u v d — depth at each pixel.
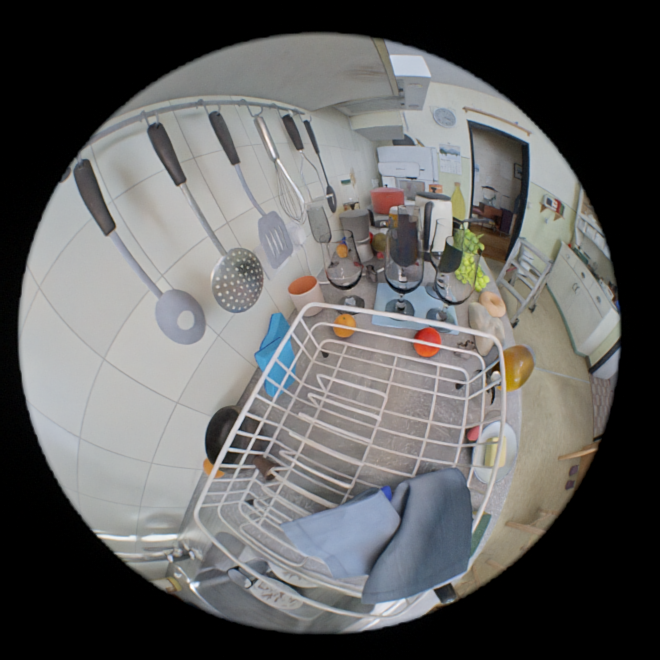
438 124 0.535
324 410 0.268
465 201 1.216
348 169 0.591
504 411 0.099
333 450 0.223
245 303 0.252
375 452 0.221
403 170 0.702
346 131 0.473
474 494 0.107
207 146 0.124
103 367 0.094
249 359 0.362
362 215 0.404
